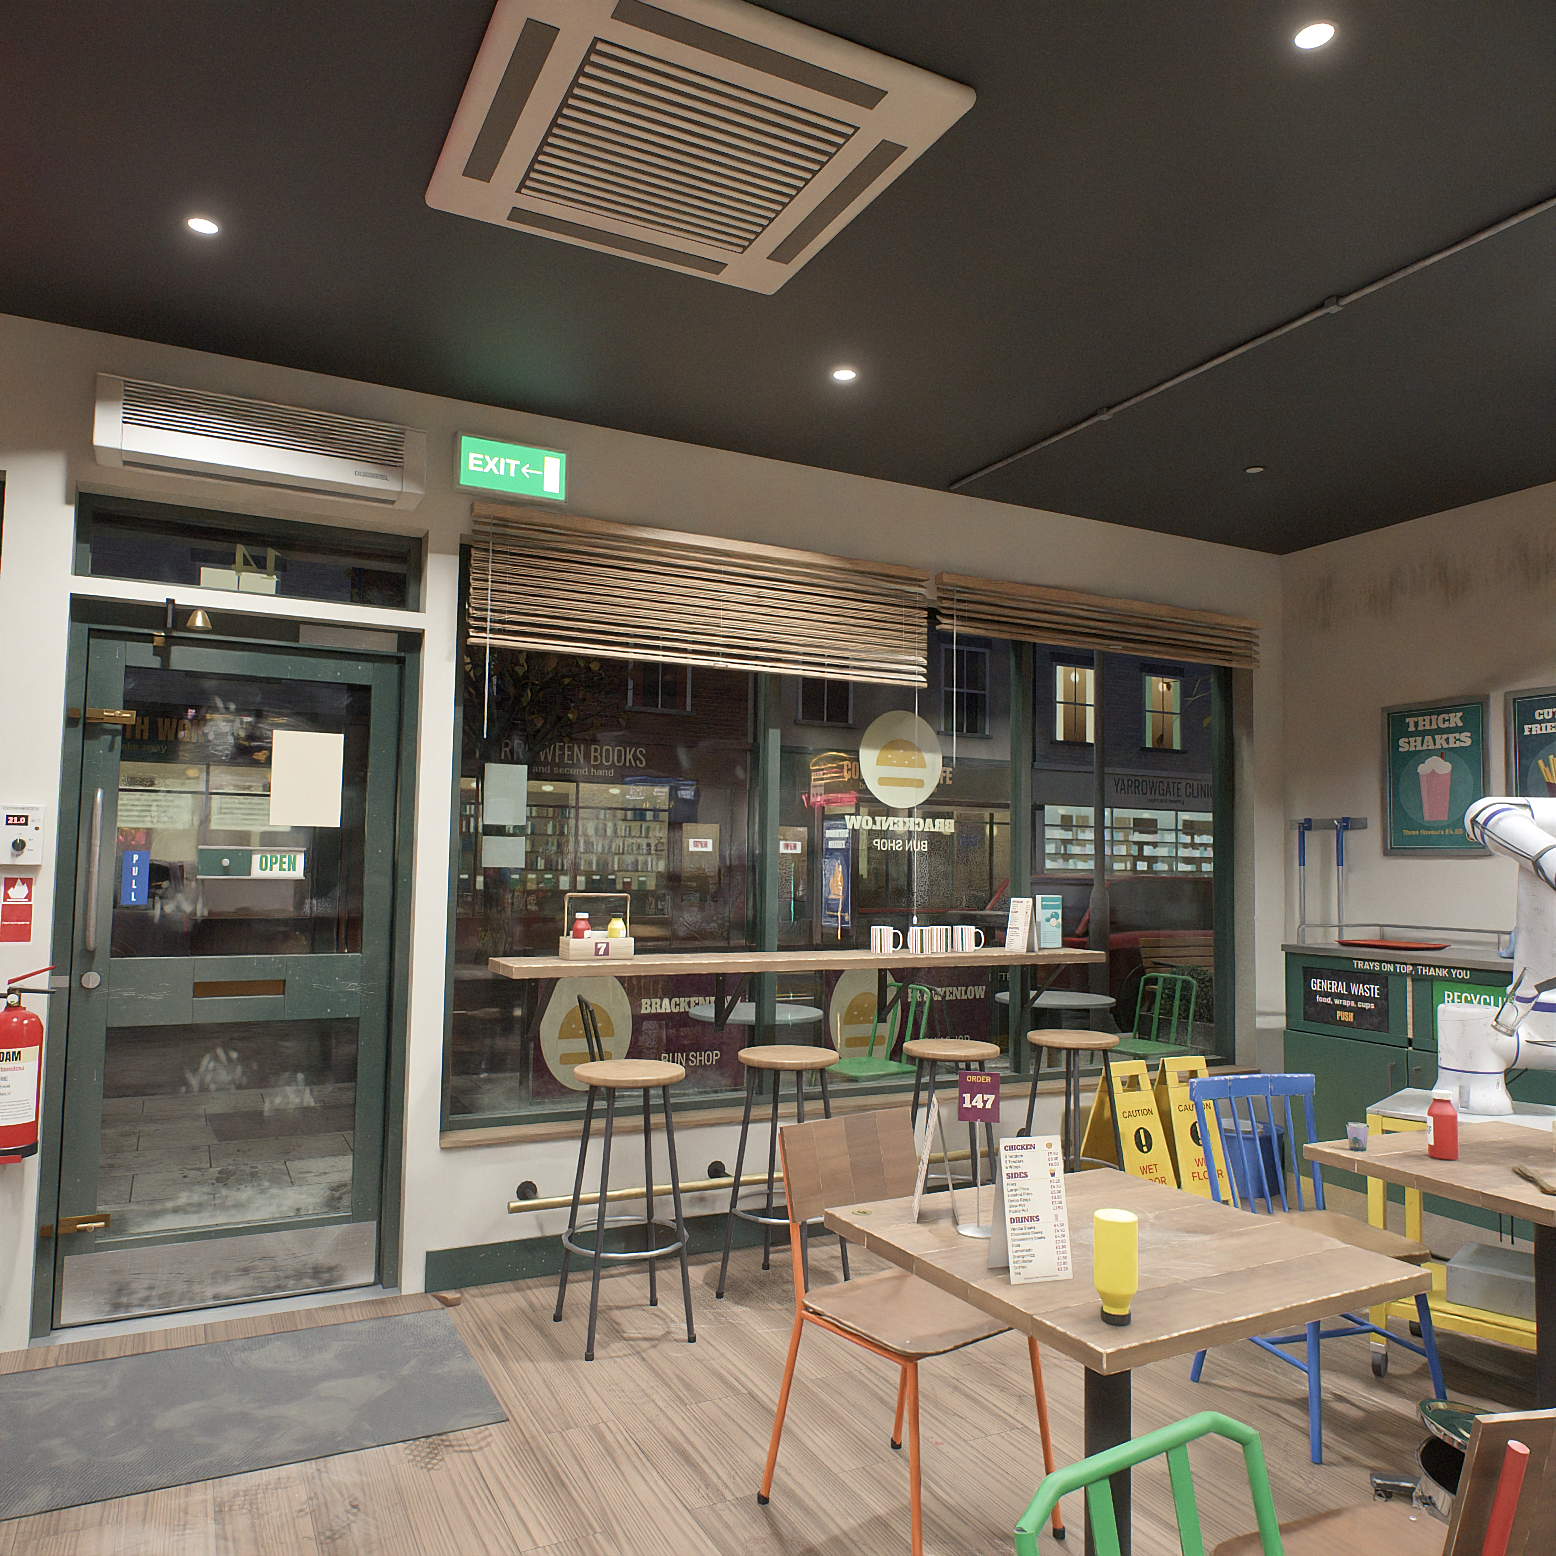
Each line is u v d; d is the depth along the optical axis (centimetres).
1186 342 340.7
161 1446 272.1
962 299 317.2
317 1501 251.0
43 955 331.9
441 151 254.8
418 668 389.5
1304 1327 356.5
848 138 241.1
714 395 385.1
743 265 293.2
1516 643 465.0
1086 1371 197.8
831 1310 244.4
